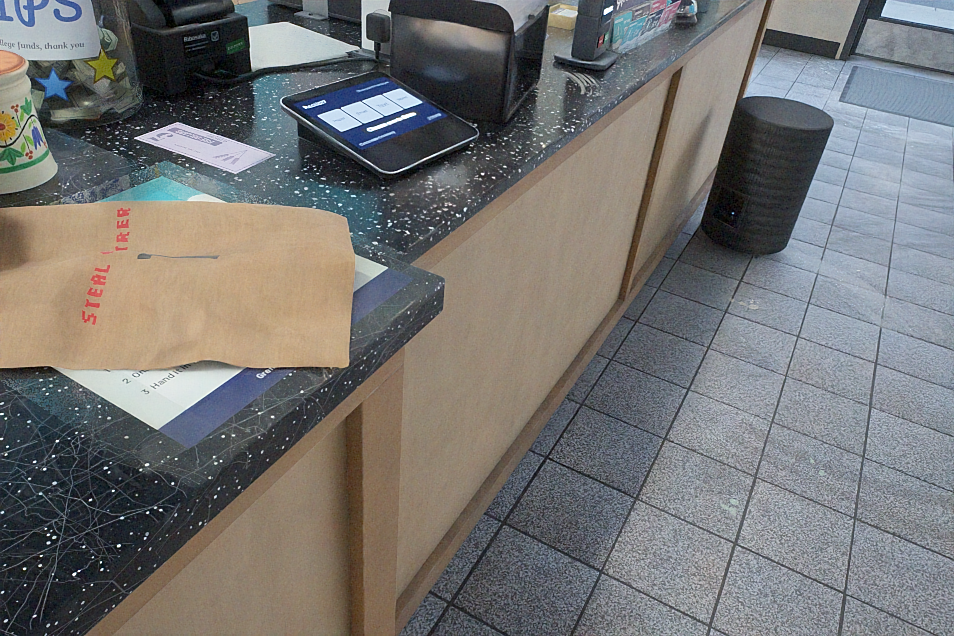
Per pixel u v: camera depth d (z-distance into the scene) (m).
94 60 0.808
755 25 2.462
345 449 0.643
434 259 0.811
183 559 0.452
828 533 1.442
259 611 0.606
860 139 3.394
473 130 0.911
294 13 1.355
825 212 2.691
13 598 0.331
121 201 0.583
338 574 0.727
